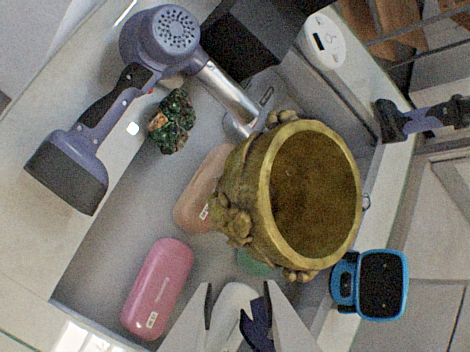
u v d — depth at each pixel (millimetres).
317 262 418
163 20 401
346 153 465
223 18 434
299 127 423
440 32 2571
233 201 420
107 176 374
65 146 346
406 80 2688
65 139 347
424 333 1486
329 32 661
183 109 466
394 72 2595
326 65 651
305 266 408
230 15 426
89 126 378
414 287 1679
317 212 510
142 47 404
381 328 1678
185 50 411
